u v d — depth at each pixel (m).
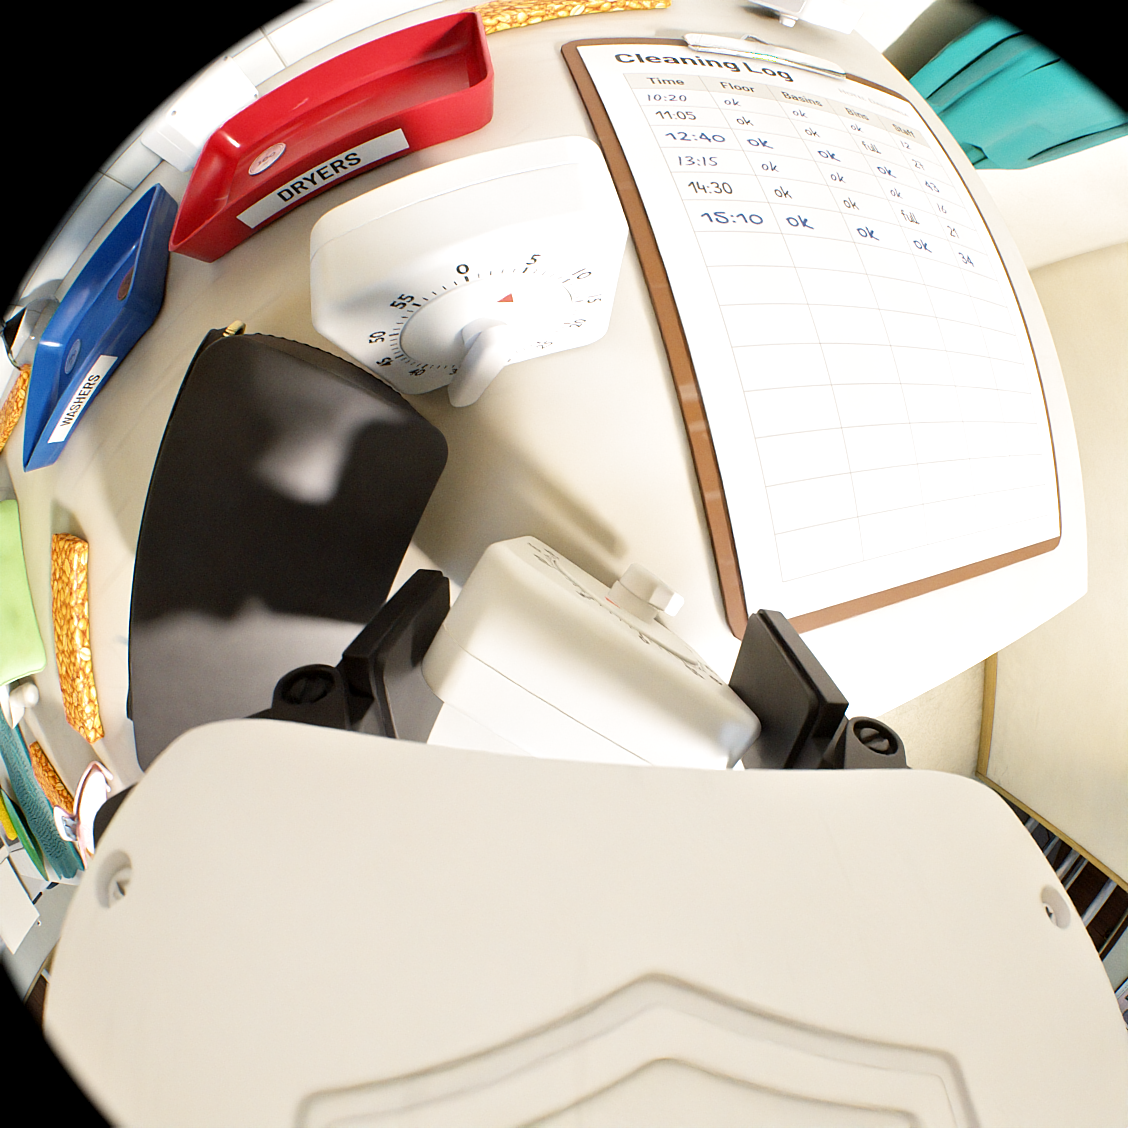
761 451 0.134
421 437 0.087
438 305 0.068
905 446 0.140
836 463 0.138
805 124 0.092
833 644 0.161
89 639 0.102
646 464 0.134
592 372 0.124
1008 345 0.133
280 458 0.064
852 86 0.079
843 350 0.127
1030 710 1.055
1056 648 0.903
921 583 0.157
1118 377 0.421
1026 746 1.091
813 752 0.073
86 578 0.093
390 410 0.077
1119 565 0.614
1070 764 0.884
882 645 0.165
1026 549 0.164
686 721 0.082
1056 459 0.158
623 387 0.126
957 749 1.328
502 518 0.132
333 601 0.091
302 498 0.073
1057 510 0.161
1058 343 0.545
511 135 0.088
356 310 0.057
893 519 0.147
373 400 0.073
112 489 0.090
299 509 0.073
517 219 0.053
